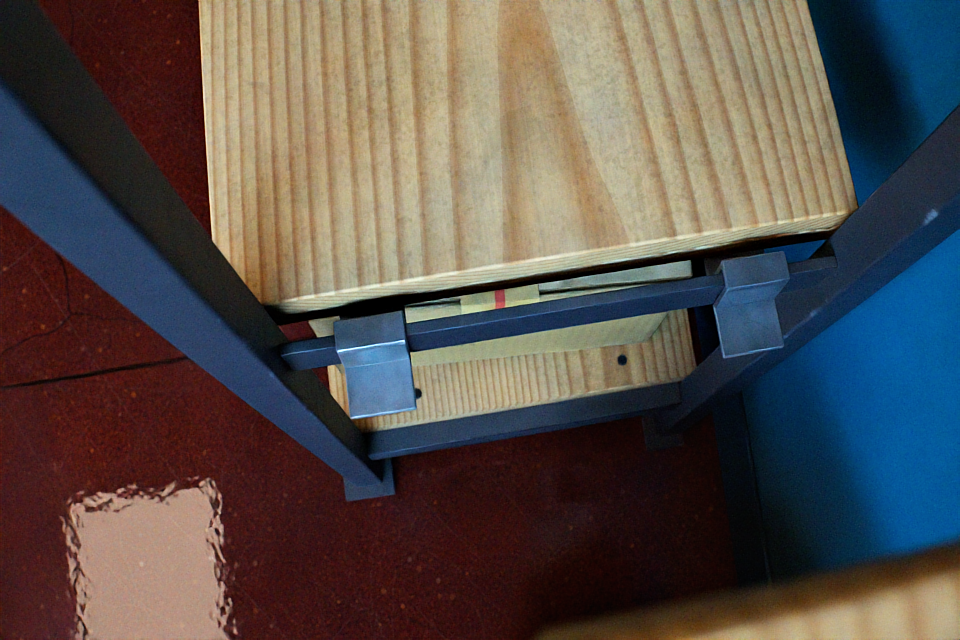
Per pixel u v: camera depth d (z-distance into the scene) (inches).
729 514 35.82
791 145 17.40
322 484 36.31
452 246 17.03
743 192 17.22
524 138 17.41
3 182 7.91
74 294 37.68
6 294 37.68
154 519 36.02
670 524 36.02
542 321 17.85
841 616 3.38
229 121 17.48
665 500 36.19
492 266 16.99
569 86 17.60
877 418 22.04
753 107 17.54
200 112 39.12
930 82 17.39
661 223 17.11
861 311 22.29
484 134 17.42
